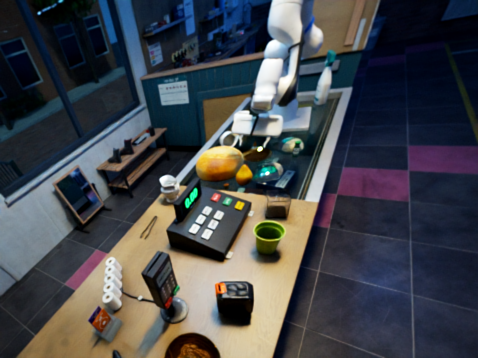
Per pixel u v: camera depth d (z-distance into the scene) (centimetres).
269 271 72.4
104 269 91.5
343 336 137.0
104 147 296.1
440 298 137.9
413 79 333.9
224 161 108.0
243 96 257.3
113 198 316.7
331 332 140.0
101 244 254.6
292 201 91.1
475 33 390.1
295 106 130.2
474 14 394.6
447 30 424.5
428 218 176.0
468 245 154.8
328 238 186.2
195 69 269.9
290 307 156.4
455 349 120.4
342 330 139.3
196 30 387.3
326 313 148.1
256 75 244.4
